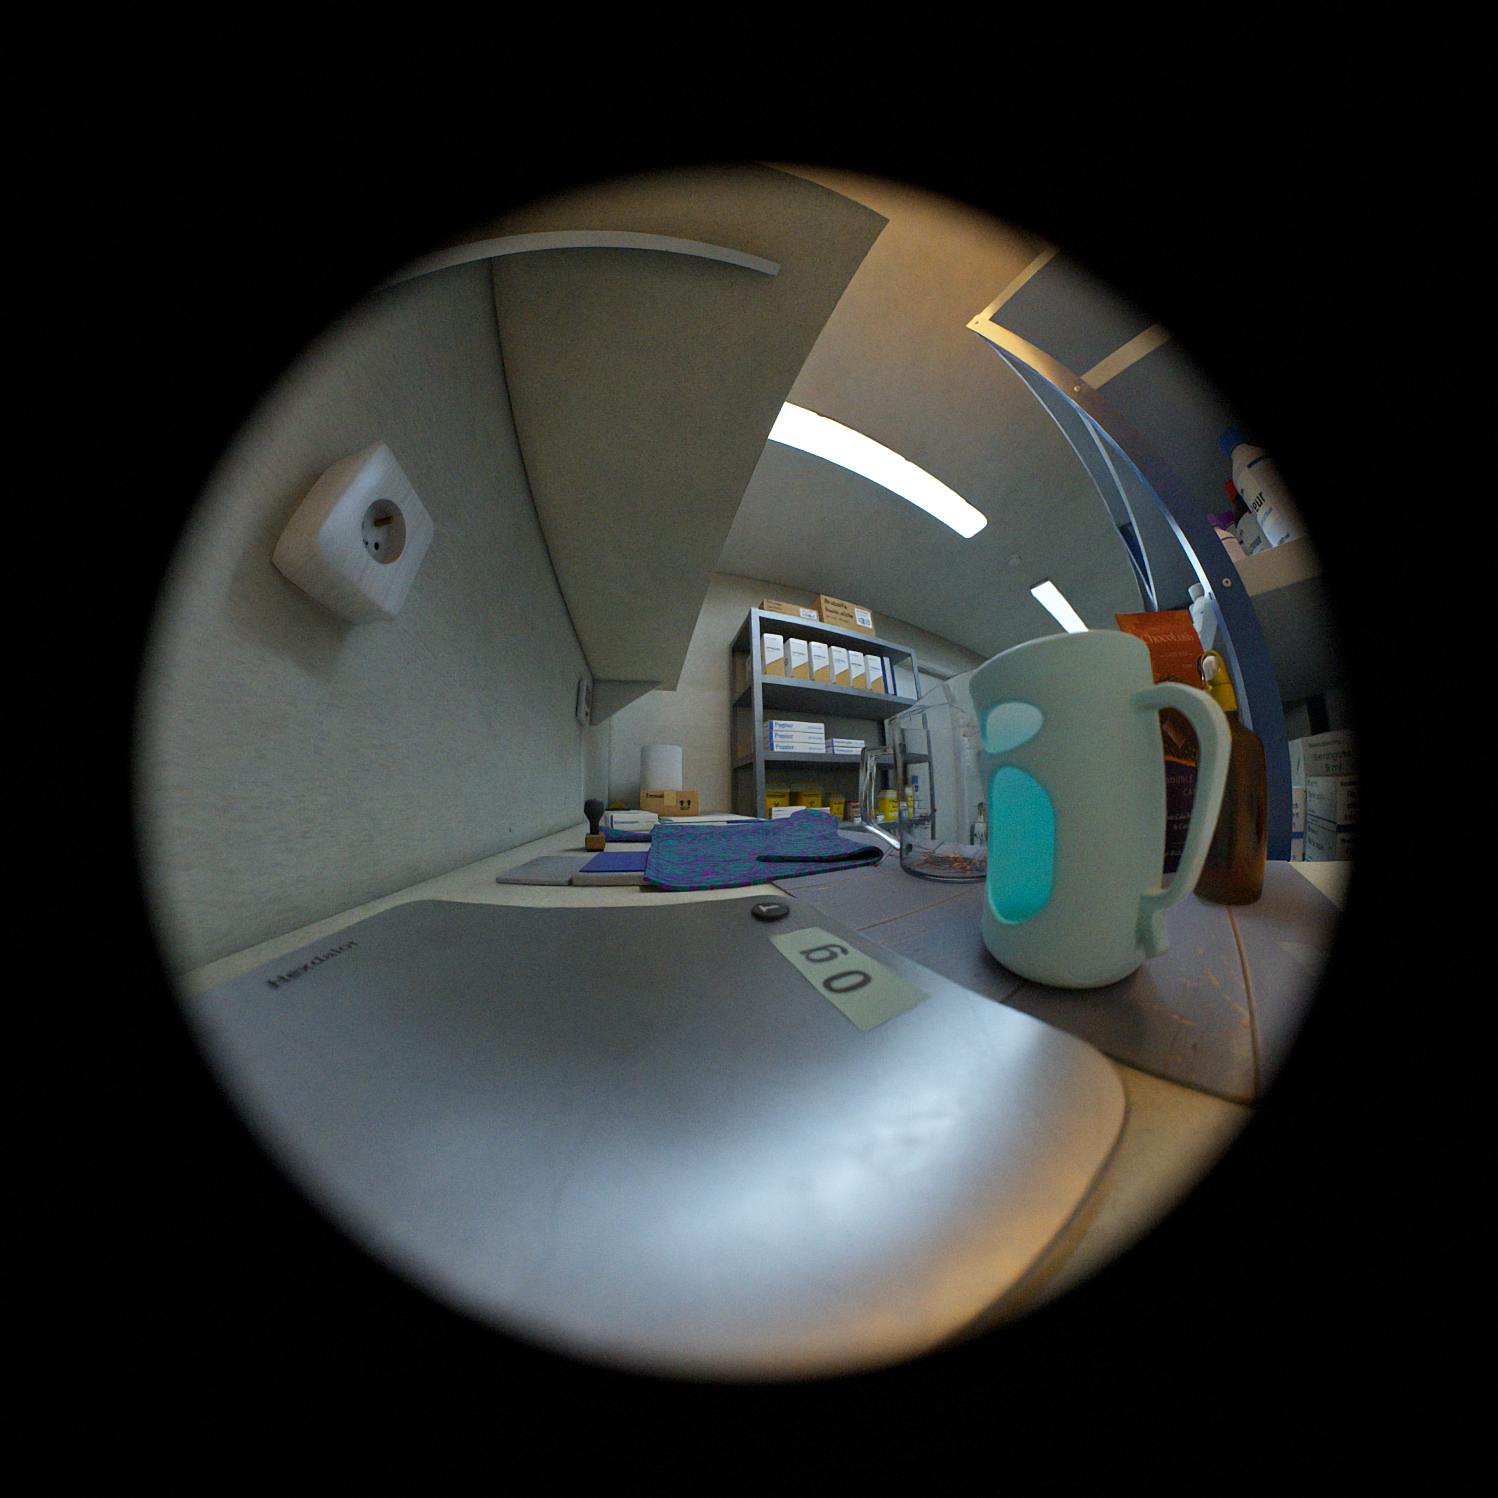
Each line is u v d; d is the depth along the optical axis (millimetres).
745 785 1701
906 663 2245
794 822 541
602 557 432
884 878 229
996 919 82
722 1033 56
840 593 1986
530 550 327
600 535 380
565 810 675
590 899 194
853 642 1612
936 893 176
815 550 1559
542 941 92
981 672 89
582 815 867
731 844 432
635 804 1508
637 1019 58
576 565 438
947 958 97
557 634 536
